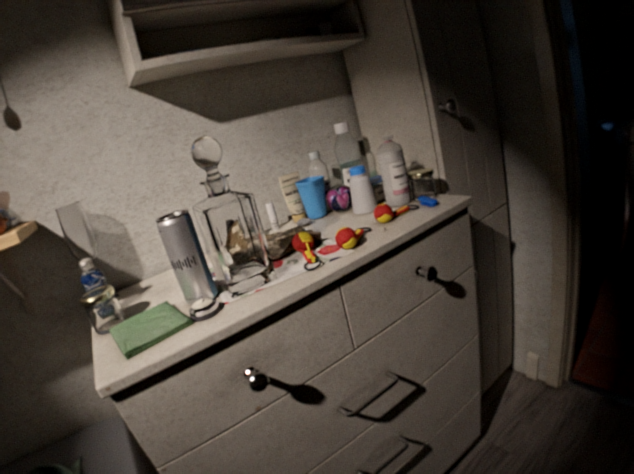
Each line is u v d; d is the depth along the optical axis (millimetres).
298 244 679
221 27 813
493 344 1148
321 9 909
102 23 678
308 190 878
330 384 626
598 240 1786
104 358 477
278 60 919
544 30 796
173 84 785
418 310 733
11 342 651
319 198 891
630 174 1481
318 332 596
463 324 839
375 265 648
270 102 923
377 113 991
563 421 996
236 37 837
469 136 927
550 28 792
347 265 602
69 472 544
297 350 577
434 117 843
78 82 674
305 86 972
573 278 1023
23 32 594
